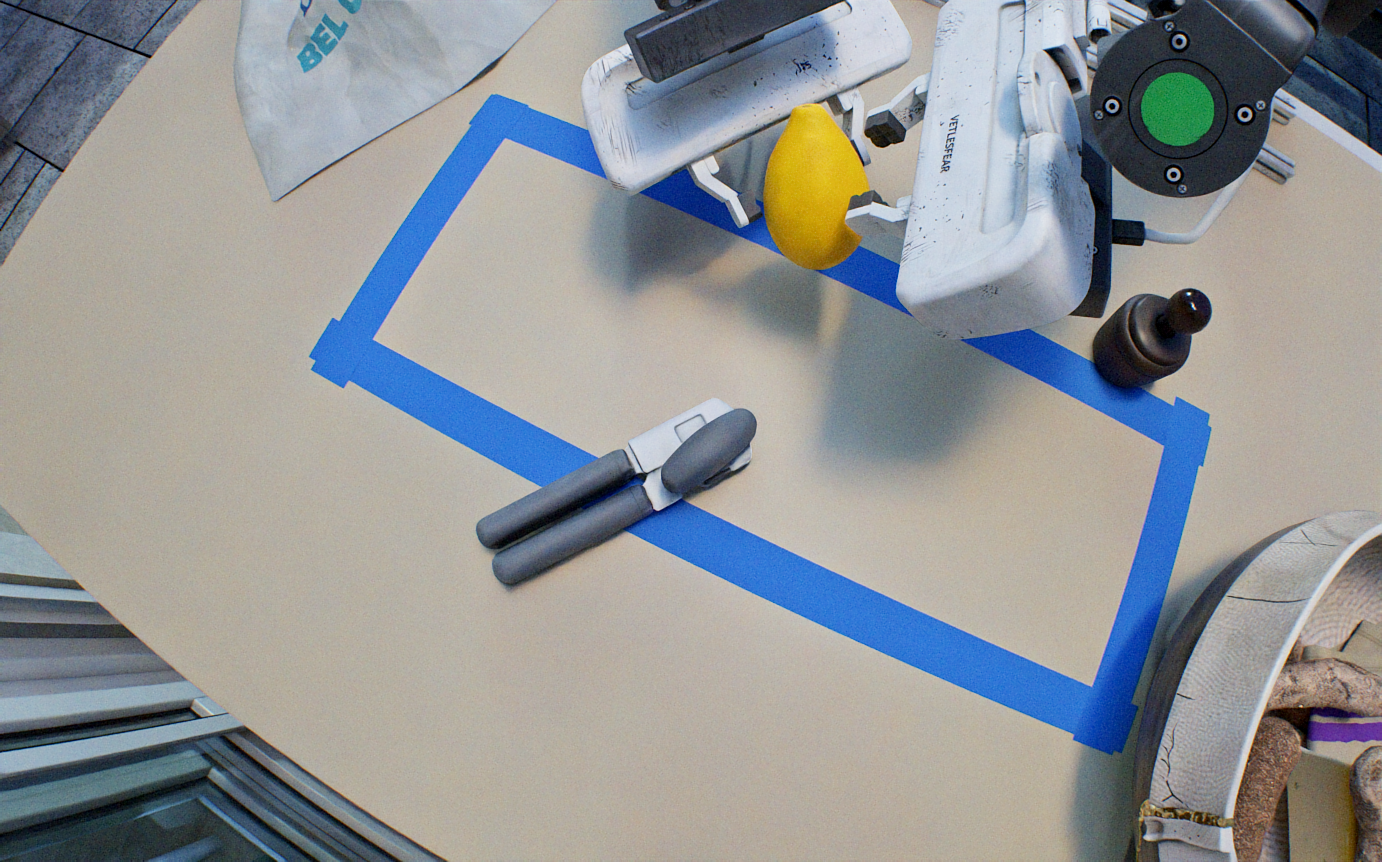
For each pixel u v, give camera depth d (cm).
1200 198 54.6
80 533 42.9
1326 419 49.3
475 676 42.1
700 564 44.7
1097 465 47.5
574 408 47.3
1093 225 27.7
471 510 45.1
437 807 39.6
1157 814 31.1
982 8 31.7
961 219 27.8
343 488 45.1
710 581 44.5
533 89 54.7
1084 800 40.9
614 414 47.3
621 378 48.0
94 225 50.4
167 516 43.8
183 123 53.5
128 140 53.0
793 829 40.2
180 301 48.5
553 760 40.9
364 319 48.5
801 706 42.4
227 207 51.0
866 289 50.5
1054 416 48.4
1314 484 47.6
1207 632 33.8
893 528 45.8
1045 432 48.0
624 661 42.8
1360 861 29.0
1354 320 52.1
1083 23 28.4
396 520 44.7
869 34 37.3
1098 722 42.4
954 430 47.8
